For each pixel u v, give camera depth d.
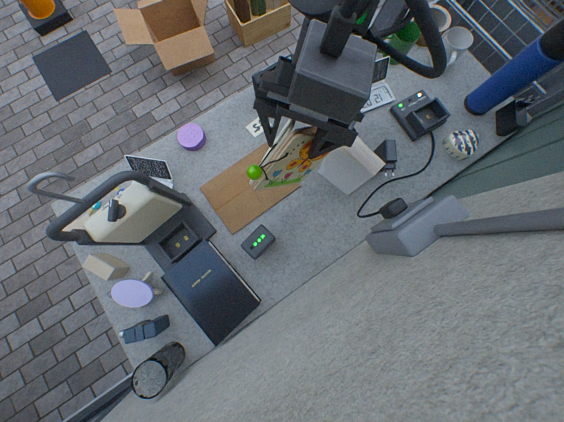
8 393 1.223
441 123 0.625
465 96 0.660
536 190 0.255
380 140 0.634
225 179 0.608
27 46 1.621
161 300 0.556
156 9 1.409
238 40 1.634
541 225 0.179
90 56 1.603
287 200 0.602
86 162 1.465
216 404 0.270
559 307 0.122
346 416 0.143
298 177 0.355
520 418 0.091
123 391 0.989
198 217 0.577
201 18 1.343
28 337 1.274
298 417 0.168
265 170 0.282
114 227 0.408
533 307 0.131
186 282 0.527
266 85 0.191
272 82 0.193
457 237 0.272
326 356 0.217
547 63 0.466
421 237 0.302
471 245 0.235
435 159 0.624
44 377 1.239
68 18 1.640
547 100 0.614
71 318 1.293
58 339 1.272
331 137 0.220
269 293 0.559
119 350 1.262
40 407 1.212
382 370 0.158
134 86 1.564
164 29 1.532
